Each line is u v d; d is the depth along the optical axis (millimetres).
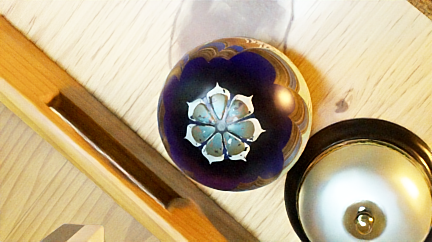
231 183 324
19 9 391
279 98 311
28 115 334
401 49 351
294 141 318
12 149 398
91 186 392
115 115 391
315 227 339
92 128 364
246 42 323
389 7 349
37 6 389
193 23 370
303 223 349
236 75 310
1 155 400
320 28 358
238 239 367
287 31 361
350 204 329
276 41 364
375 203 327
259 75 310
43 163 396
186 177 387
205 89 311
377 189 326
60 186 396
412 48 350
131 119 389
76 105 365
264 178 323
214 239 347
